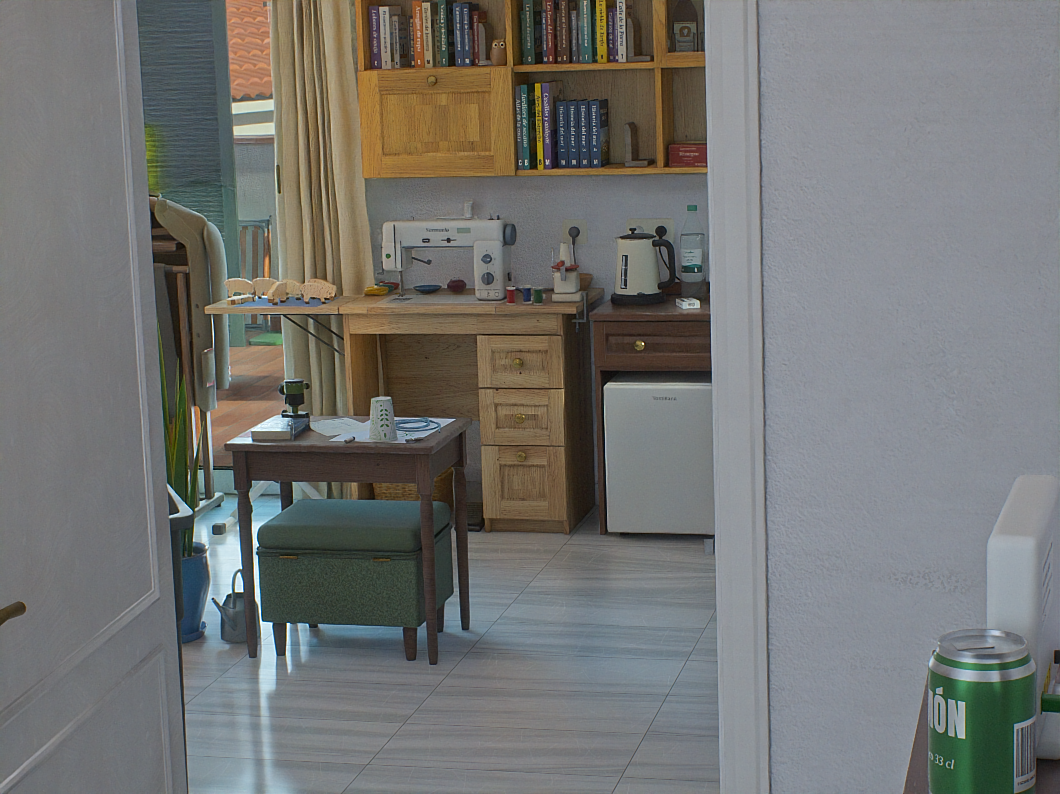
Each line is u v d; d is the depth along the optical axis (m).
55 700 2.973
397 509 6.098
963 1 3.023
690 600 6.459
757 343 3.155
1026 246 3.062
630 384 7.112
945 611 3.180
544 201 7.567
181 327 7.567
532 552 7.081
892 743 3.234
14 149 2.844
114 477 3.197
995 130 3.043
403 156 7.395
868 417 3.156
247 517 5.964
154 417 3.368
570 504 7.315
